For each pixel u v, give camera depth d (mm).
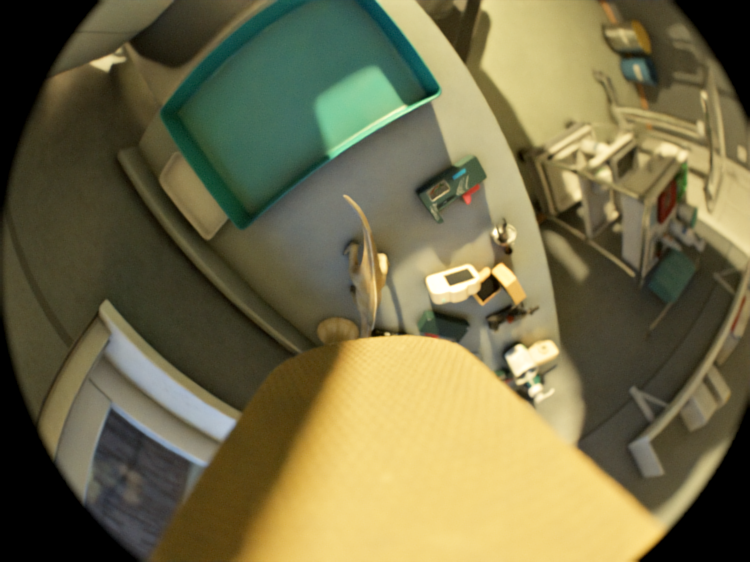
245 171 315
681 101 482
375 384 90
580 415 541
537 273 477
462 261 438
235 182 320
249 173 318
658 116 596
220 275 353
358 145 325
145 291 219
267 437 57
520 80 958
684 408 205
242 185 324
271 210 354
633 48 539
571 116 1057
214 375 263
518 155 1170
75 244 118
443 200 356
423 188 355
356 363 111
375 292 304
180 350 233
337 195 357
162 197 285
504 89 988
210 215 336
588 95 973
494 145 341
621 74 839
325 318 465
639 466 238
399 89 288
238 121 276
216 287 357
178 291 277
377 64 266
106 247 171
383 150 333
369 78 276
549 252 1142
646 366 458
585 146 962
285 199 349
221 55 201
